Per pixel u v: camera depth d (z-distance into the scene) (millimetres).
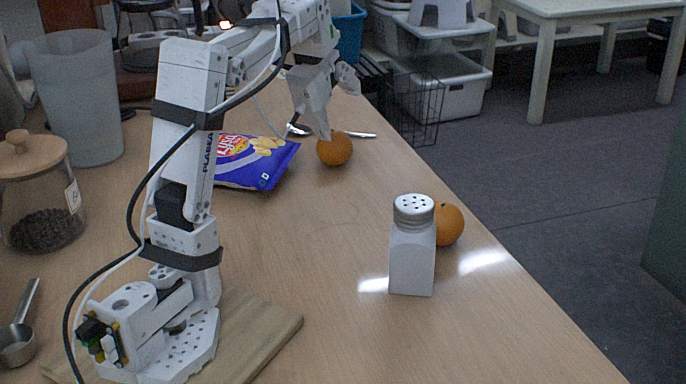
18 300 625
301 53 628
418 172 846
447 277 645
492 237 707
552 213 2355
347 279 645
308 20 574
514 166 2688
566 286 1979
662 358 1700
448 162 2733
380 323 587
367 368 538
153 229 522
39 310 612
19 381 530
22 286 645
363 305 609
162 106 495
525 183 2558
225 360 534
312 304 612
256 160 801
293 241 707
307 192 804
